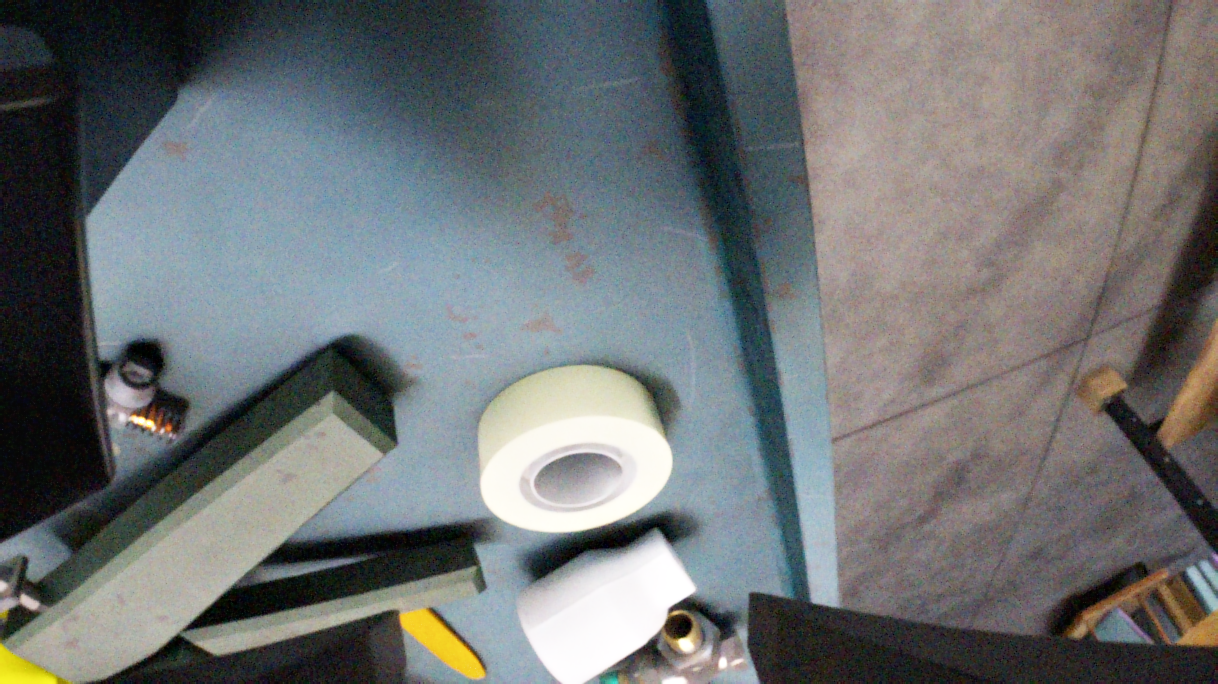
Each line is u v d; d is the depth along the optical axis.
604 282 0.166
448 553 0.214
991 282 1.466
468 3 0.114
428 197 0.140
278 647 0.069
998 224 1.342
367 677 0.079
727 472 0.237
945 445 1.935
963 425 1.880
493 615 0.278
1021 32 1.032
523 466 0.178
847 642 0.068
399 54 0.118
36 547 0.190
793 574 0.295
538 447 0.174
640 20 0.123
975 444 1.981
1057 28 1.037
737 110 0.103
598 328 0.176
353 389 0.156
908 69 1.048
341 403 0.148
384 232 0.143
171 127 0.115
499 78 0.126
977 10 0.991
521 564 0.252
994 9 0.994
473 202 0.143
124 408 0.141
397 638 0.094
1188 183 1.386
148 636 0.172
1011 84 1.104
